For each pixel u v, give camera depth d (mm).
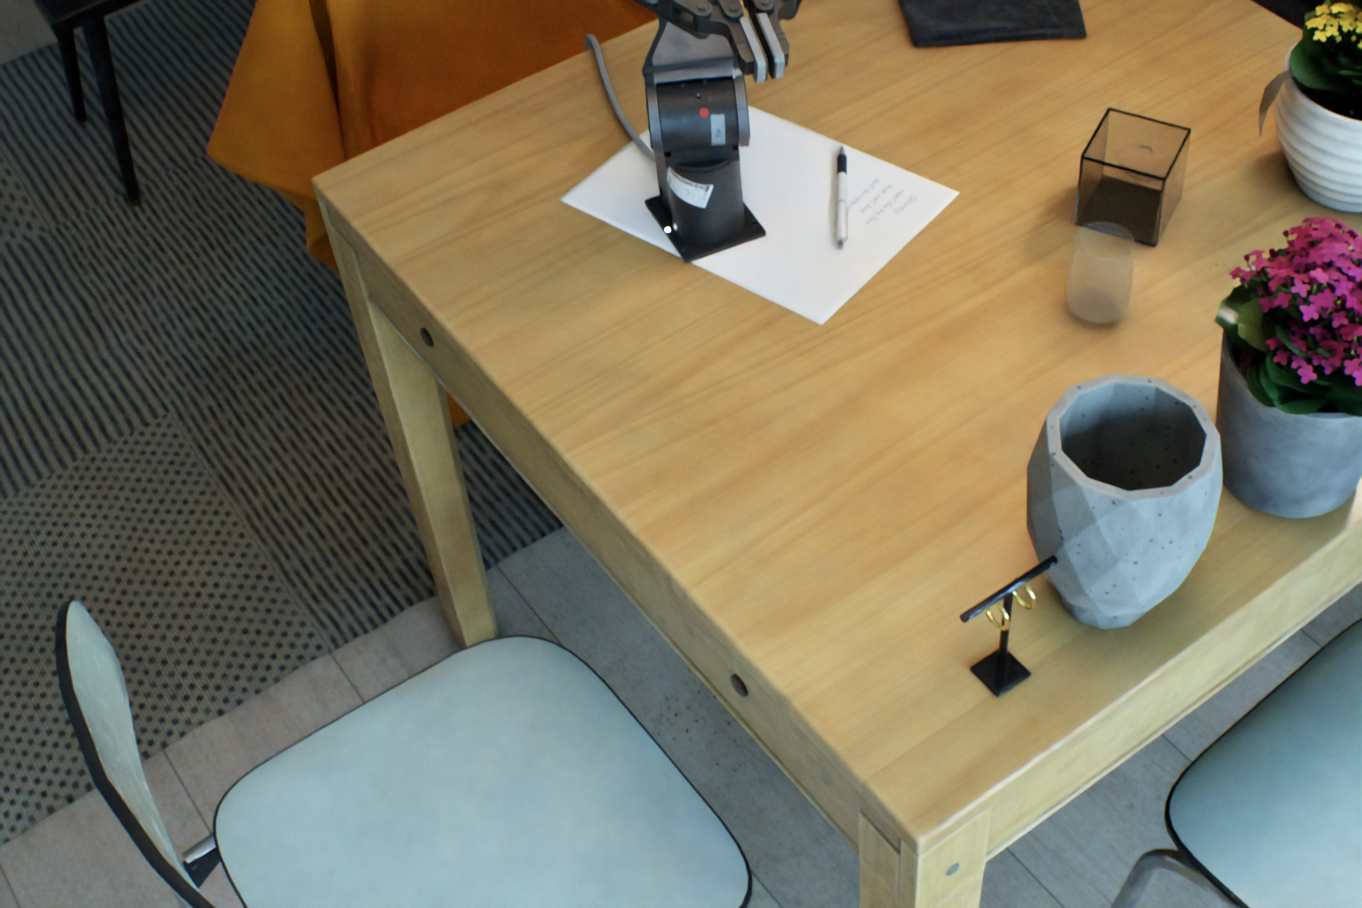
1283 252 1205
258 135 2060
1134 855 1873
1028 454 1306
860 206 1521
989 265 1456
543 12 2180
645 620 2159
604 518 1336
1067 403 1109
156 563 2279
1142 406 1137
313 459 2389
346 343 2547
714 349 1412
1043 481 1095
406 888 1411
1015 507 1271
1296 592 1253
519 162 1606
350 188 1601
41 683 2153
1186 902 1827
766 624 1217
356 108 2049
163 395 2504
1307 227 1139
